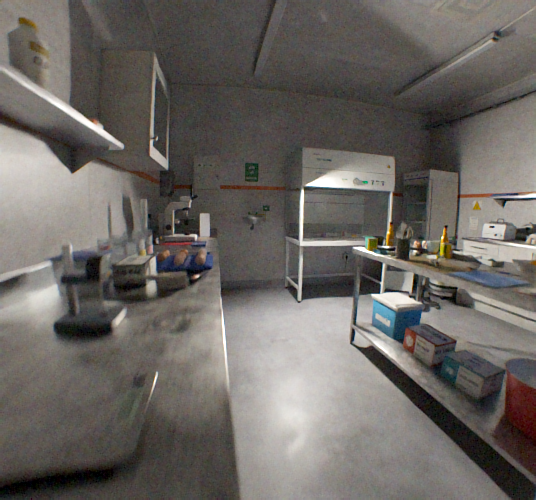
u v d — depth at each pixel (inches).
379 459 43.12
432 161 171.83
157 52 98.43
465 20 77.62
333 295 145.63
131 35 66.78
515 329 93.28
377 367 74.97
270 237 157.69
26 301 26.49
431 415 53.26
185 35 92.90
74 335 19.92
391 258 66.61
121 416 11.11
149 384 13.83
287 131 151.30
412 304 76.89
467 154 142.62
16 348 17.05
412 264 58.82
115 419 10.88
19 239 29.50
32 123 28.89
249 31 91.90
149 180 100.32
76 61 40.73
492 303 106.25
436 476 38.98
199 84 137.55
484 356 62.99
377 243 83.88
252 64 117.66
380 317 83.01
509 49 90.63
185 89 136.50
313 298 140.63
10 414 10.51
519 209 113.96
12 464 8.37
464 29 82.22
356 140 160.58
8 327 20.13
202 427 11.78
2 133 26.42
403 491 36.87
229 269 155.28
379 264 175.44
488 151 128.72
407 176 162.88
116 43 57.09
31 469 8.24
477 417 42.57
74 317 21.54
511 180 117.22
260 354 83.85
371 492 37.00
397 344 73.49
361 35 91.40
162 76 61.78
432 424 50.57
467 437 46.32
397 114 164.12
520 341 83.63
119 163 61.90
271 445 47.44
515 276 45.89
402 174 170.39
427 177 145.27
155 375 14.74
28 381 12.78
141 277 33.99
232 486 8.76
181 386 14.93
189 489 8.54
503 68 102.98
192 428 11.66
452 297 137.04
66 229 41.10
